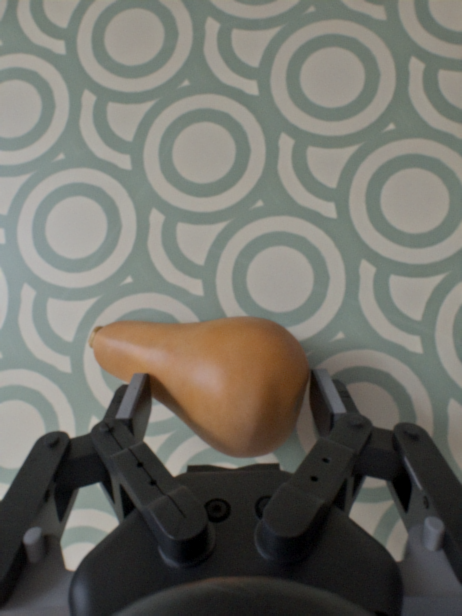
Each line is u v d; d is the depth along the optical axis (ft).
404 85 0.795
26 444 0.775
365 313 0.756
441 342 0.742
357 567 0.324
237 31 0.831
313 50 0.816
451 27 0.800
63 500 0.465
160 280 0.790
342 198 0.781
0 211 0.827
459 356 0.737
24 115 0.845
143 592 0.308
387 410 0.736
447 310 0.747
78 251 0.807
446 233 0.761
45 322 0.797
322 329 0.759
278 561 0.326
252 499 0.388
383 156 0.784
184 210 0.801
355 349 0.751
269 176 0.796
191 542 0.322
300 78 0.811
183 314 0.780
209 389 0.554
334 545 0.342
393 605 0.300
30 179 0.830
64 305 0.798
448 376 0.735
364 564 0.326
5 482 0.771
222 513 0.372
